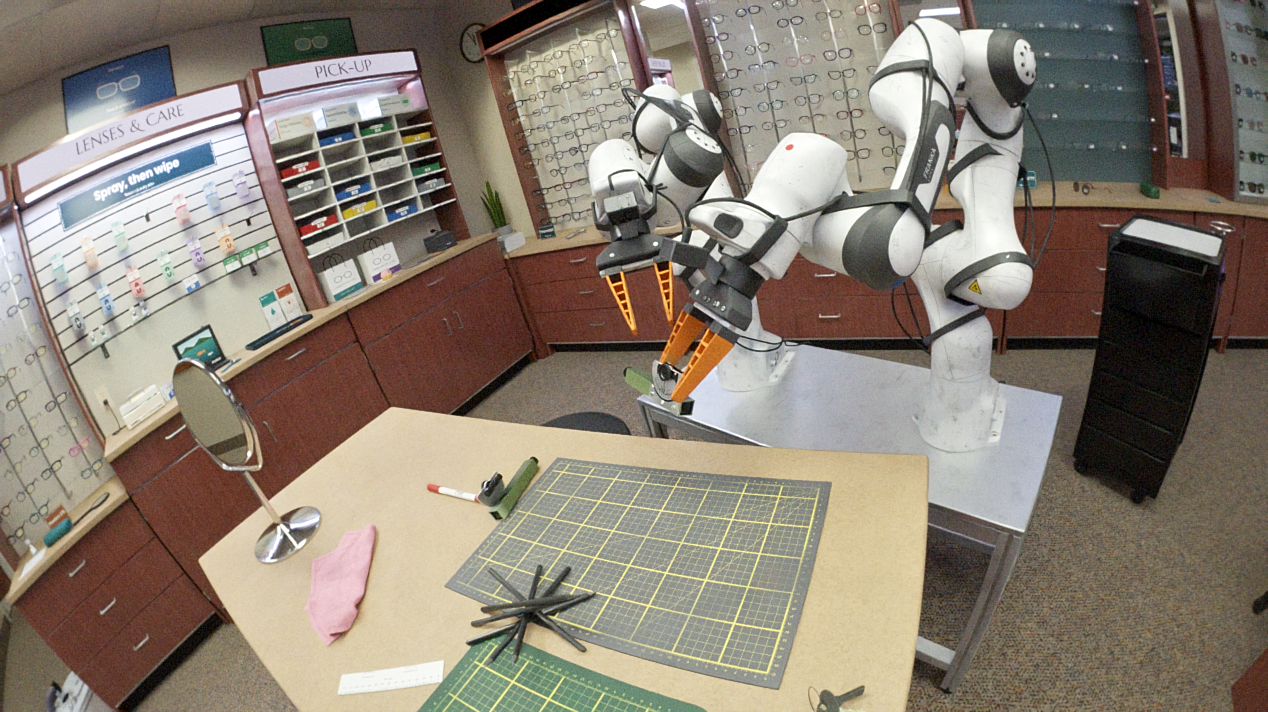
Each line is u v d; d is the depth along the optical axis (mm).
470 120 3222
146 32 1170
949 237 667
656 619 485
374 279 2436
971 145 607
